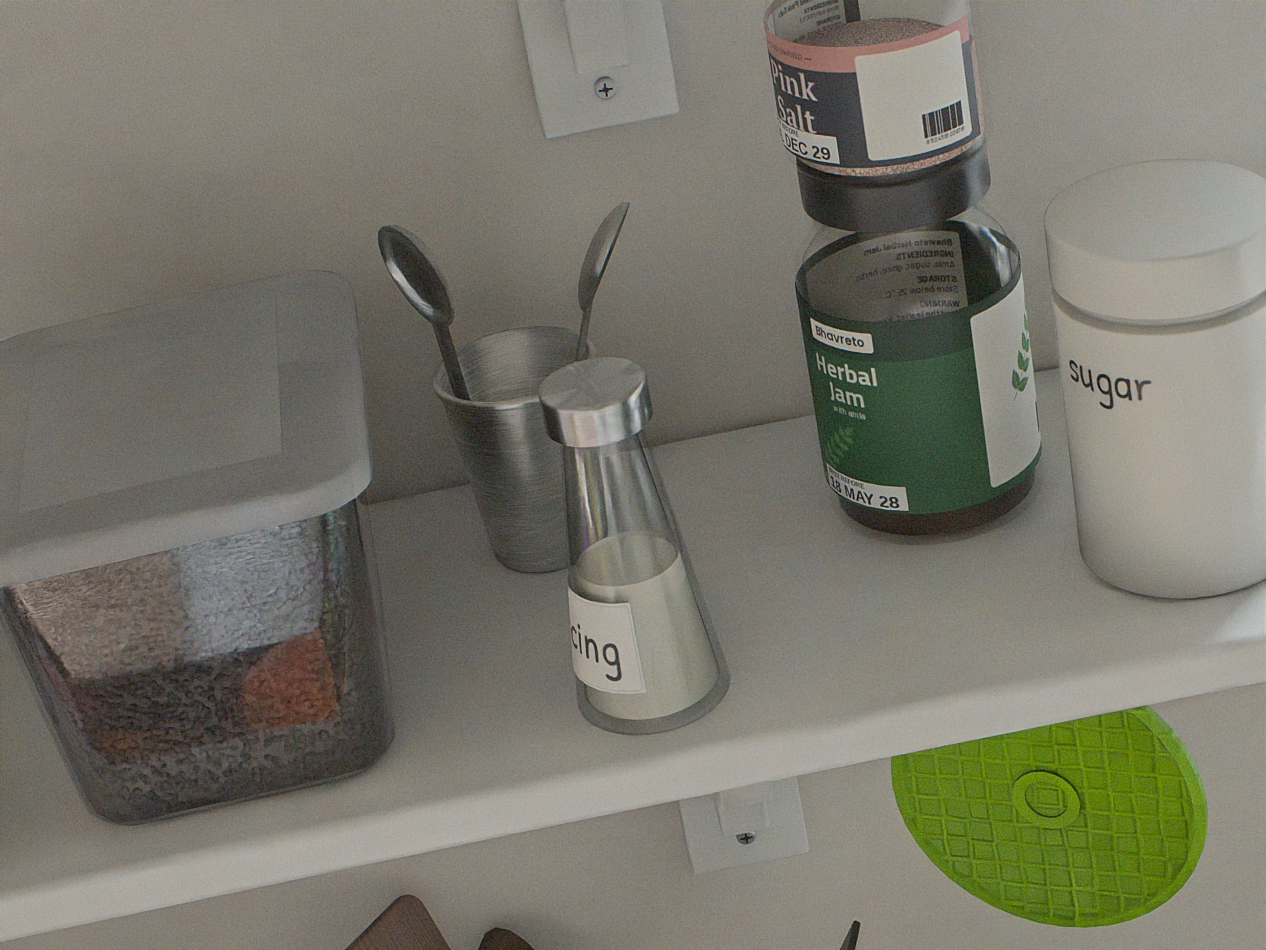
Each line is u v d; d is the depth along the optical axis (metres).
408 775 0.943
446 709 0.970
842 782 1.196
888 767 1.196
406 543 1.056
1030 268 1.079
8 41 0.958
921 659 0.960
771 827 1.187
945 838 1.125
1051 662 0.950
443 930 1.203
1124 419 0.933
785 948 1.239
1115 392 0.928
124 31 0.965
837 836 1.211
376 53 0.987
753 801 1.048
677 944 1.228
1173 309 0.904
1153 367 0.917
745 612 0.994
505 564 1.031
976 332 0.967
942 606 0.983
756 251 1.056
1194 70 1.044
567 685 0.972
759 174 1.039
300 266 1.027
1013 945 1.260
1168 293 0.901
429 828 0.933
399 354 1.054
